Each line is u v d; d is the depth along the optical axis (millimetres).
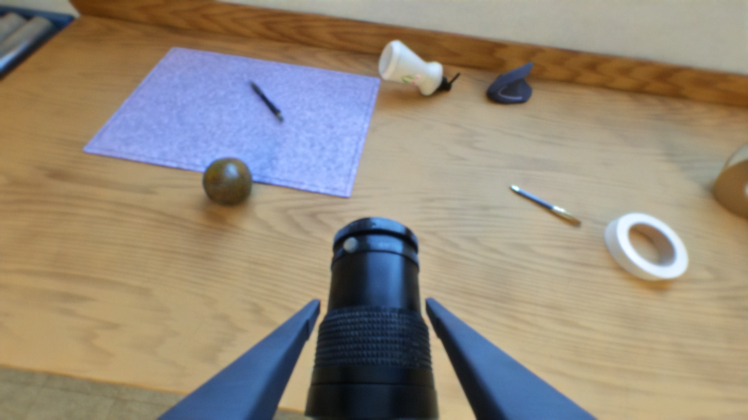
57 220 417
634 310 405
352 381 113
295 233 430
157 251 404
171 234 417
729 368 375
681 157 558
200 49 627
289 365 97
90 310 362
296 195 462
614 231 444
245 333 360
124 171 464
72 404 1010
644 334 390
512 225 460
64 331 349
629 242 431
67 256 393
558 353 371
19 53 619
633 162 543
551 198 491
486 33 605
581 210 482
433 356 361
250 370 81
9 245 395
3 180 443
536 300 403
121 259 395
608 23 556
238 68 598
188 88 560
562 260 436
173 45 628
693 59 595
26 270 380
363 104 569
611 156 547
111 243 405
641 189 513
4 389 1018
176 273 391
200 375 336
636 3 520
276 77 592
